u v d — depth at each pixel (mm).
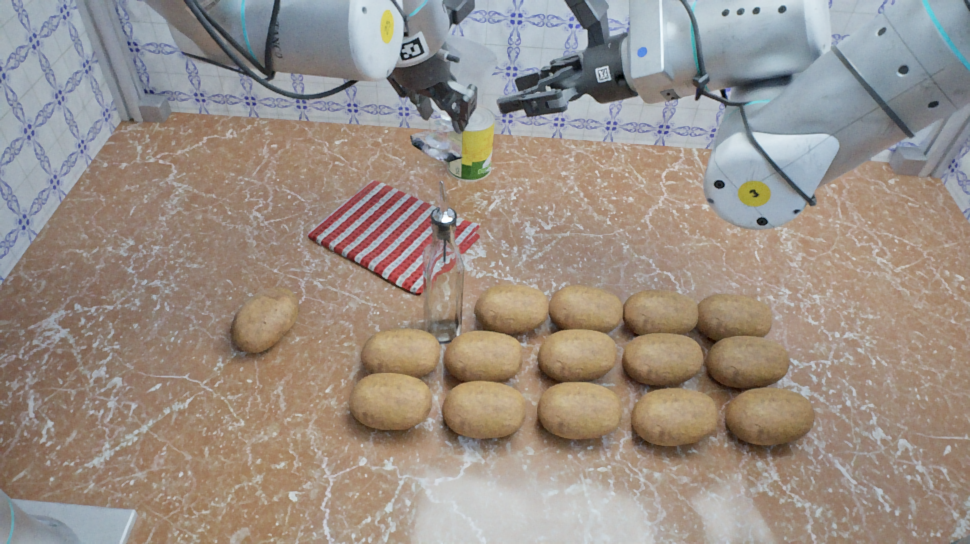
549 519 742
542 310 882
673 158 1203
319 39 593
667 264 1020
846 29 1050
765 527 744
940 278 1019
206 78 1194
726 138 664
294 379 856
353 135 1218
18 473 757
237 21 611
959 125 1112
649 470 786
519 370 835
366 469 775
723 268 1018
